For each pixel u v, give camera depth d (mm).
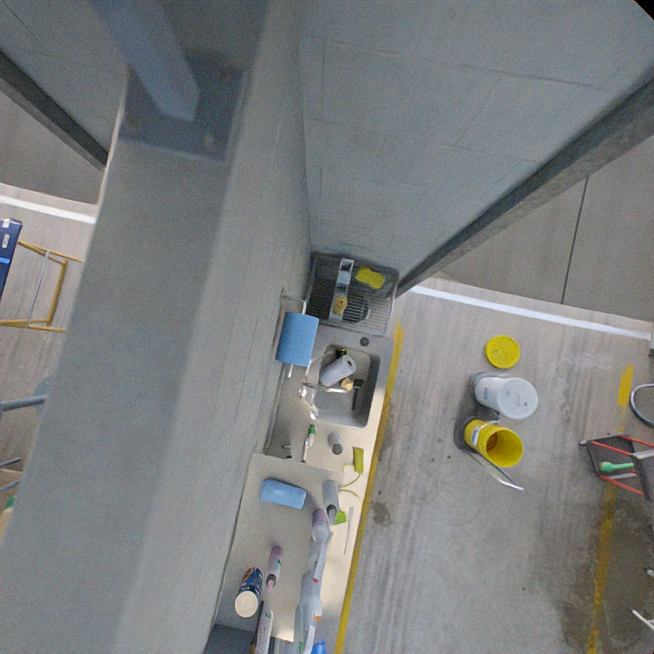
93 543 396
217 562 963
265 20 437
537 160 799
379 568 2504
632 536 2515
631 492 2534
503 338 2587
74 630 391
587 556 2507
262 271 726
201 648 1035
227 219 436
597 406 2572
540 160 797
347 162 964
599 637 2474
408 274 1979
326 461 1673
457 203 1058
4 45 828
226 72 410
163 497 421
